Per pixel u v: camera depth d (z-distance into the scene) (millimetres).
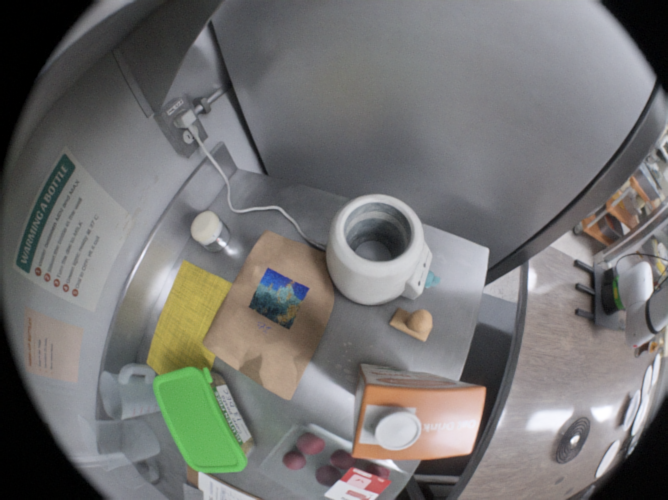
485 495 245
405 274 260
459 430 109
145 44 105
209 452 178
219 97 356
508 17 98
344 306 350
